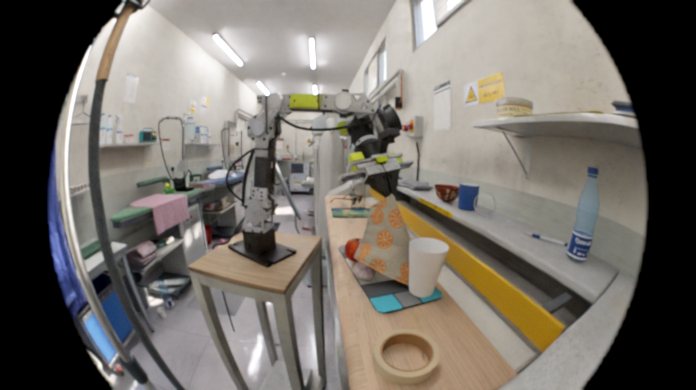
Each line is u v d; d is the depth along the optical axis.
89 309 0.501
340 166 2.042
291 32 2.458
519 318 0.295
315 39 2.722
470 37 0.818
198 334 1.261
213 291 1.827
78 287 0.227
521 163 0.616
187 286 1.676
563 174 0.469
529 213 0.624
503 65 0.659
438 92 1.227
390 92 2.179
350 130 0.566
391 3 1.763
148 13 0.979
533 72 0.516
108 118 0.991
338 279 0.535
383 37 2.273
